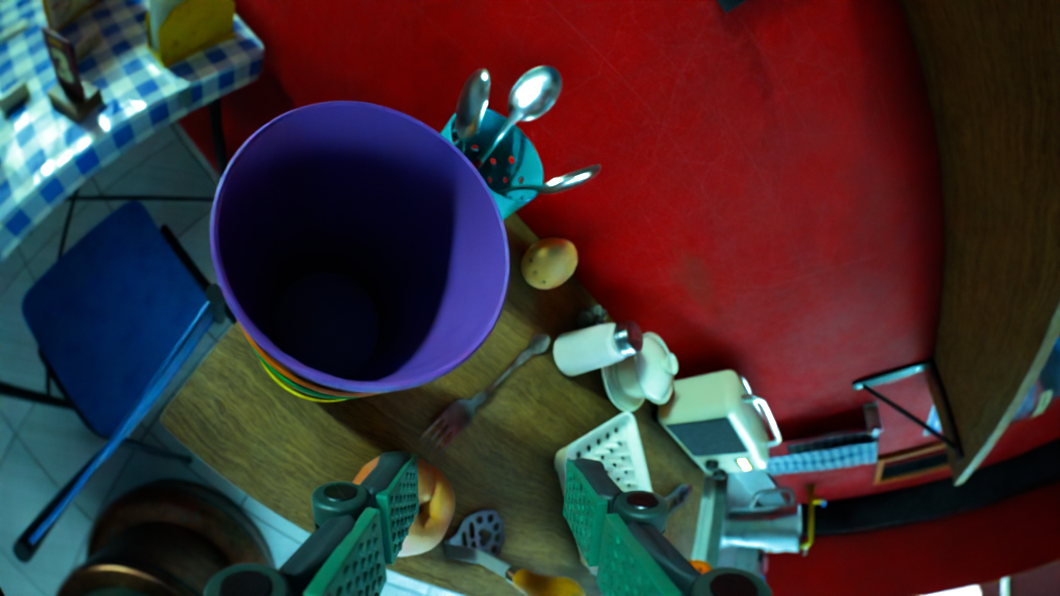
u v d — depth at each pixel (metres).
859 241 0.277
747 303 0.404
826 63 0.187
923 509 0.501
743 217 0.327
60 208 0.294
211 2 0.207
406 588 0.766
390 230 0.129
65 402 0.212
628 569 0.055
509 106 0.279
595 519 0.078
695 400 0.462
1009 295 0.106
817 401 0.482
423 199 0.114
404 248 0.133
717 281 0.400
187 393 0.139
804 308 0.370
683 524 0.492
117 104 0.156
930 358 0.311
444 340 0.100
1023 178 0.065
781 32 0.189
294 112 0.061
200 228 0.680
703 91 0.256
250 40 0.309
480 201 0.104
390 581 0.746
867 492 0.687
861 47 0.160
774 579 0.807
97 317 0.233
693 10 0.208
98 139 0.141
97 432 0.196
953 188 0.162
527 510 0.301
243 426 0.162
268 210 0.079
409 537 0.157
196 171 0.686
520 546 0.279
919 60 0.133
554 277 0.376
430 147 0.097
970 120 0.102
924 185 0.198
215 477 0.534
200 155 0.660
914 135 0.177
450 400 0.290
